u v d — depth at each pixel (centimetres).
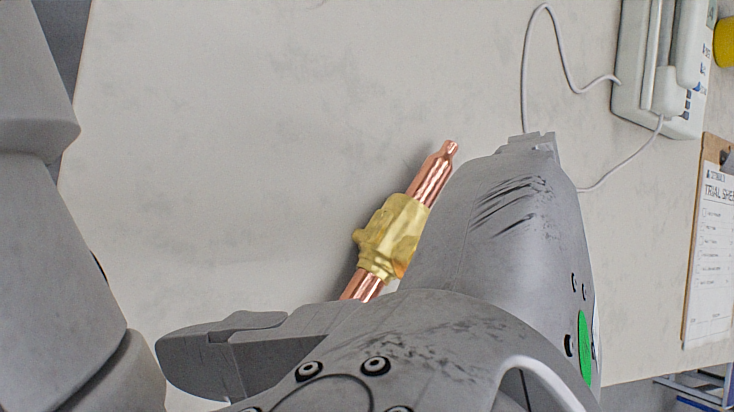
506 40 40.1
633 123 54.8
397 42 33.1
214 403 26.9
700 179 67.5
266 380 12.5
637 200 56.7
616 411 229.8
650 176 58.4
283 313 13.7
